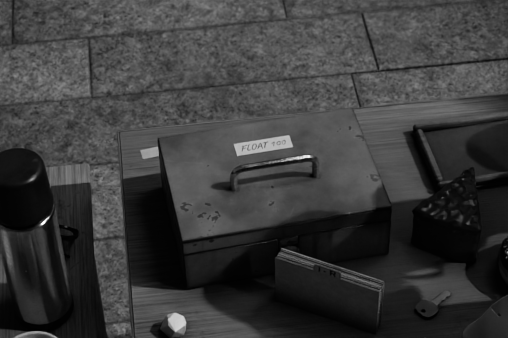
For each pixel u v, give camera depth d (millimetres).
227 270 1559
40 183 1519
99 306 2013
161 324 1534
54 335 1677
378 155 1728
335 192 1557
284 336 1518
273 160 1546
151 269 1595
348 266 1592
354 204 1543
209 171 1587
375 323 1504
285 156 1603
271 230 1525
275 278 1529
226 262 1548
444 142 1733
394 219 1645
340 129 1635
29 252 1573
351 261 1597
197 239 1510
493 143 1730
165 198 1664
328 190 1560
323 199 1550
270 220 1527
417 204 1663
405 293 1560
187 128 1773
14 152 1537
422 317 1532
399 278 1576
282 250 1511
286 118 1652
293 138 1625
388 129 1763
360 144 1615
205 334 1522
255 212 1537
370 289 1467
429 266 1589
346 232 1555
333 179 1573
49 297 1639
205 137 1630
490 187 1682
